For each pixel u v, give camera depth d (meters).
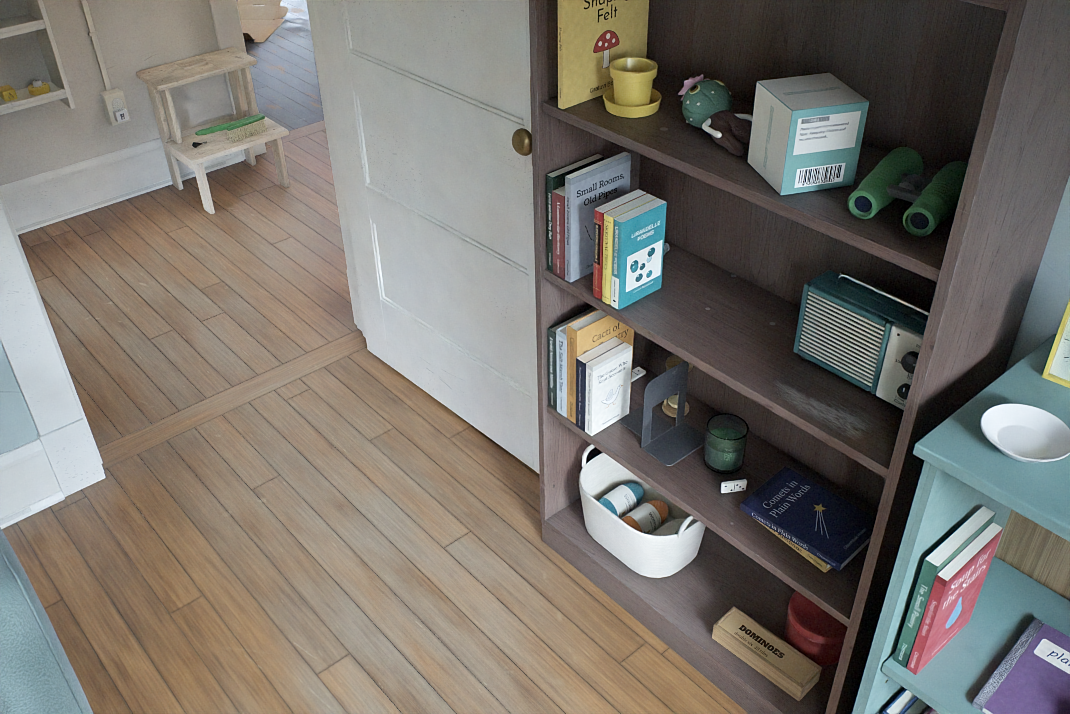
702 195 1.867
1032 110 1.157
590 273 1.899
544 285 1.937
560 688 2.045
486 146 2.125
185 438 2.710
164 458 2.646
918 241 1.301
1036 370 1.371
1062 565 1.588
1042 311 1.482
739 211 1.811
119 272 3.429
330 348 3.036
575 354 1.960
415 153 2.365
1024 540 1.625
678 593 2.126
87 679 2.089
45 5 3.413
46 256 3.529
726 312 1.781
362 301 2.891
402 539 2.390
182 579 2.304
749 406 2.005
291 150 4.208
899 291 1.613
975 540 1.421
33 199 3.657
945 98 1.418
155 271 3.429
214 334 3.113
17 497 2.453
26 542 2.410
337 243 3.557
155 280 3.381
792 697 1.914
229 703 2.034
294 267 3.429
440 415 2.765
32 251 3.560
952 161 1.449
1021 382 1.351
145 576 2.314
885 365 1.529
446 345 2.626
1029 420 1.266
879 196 1.330
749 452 1.981
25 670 1.584
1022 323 1.515
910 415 1.361
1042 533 1.592
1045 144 1.230
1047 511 1.156
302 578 2.299
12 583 1.531
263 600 2.249
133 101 3.757
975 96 1.383
